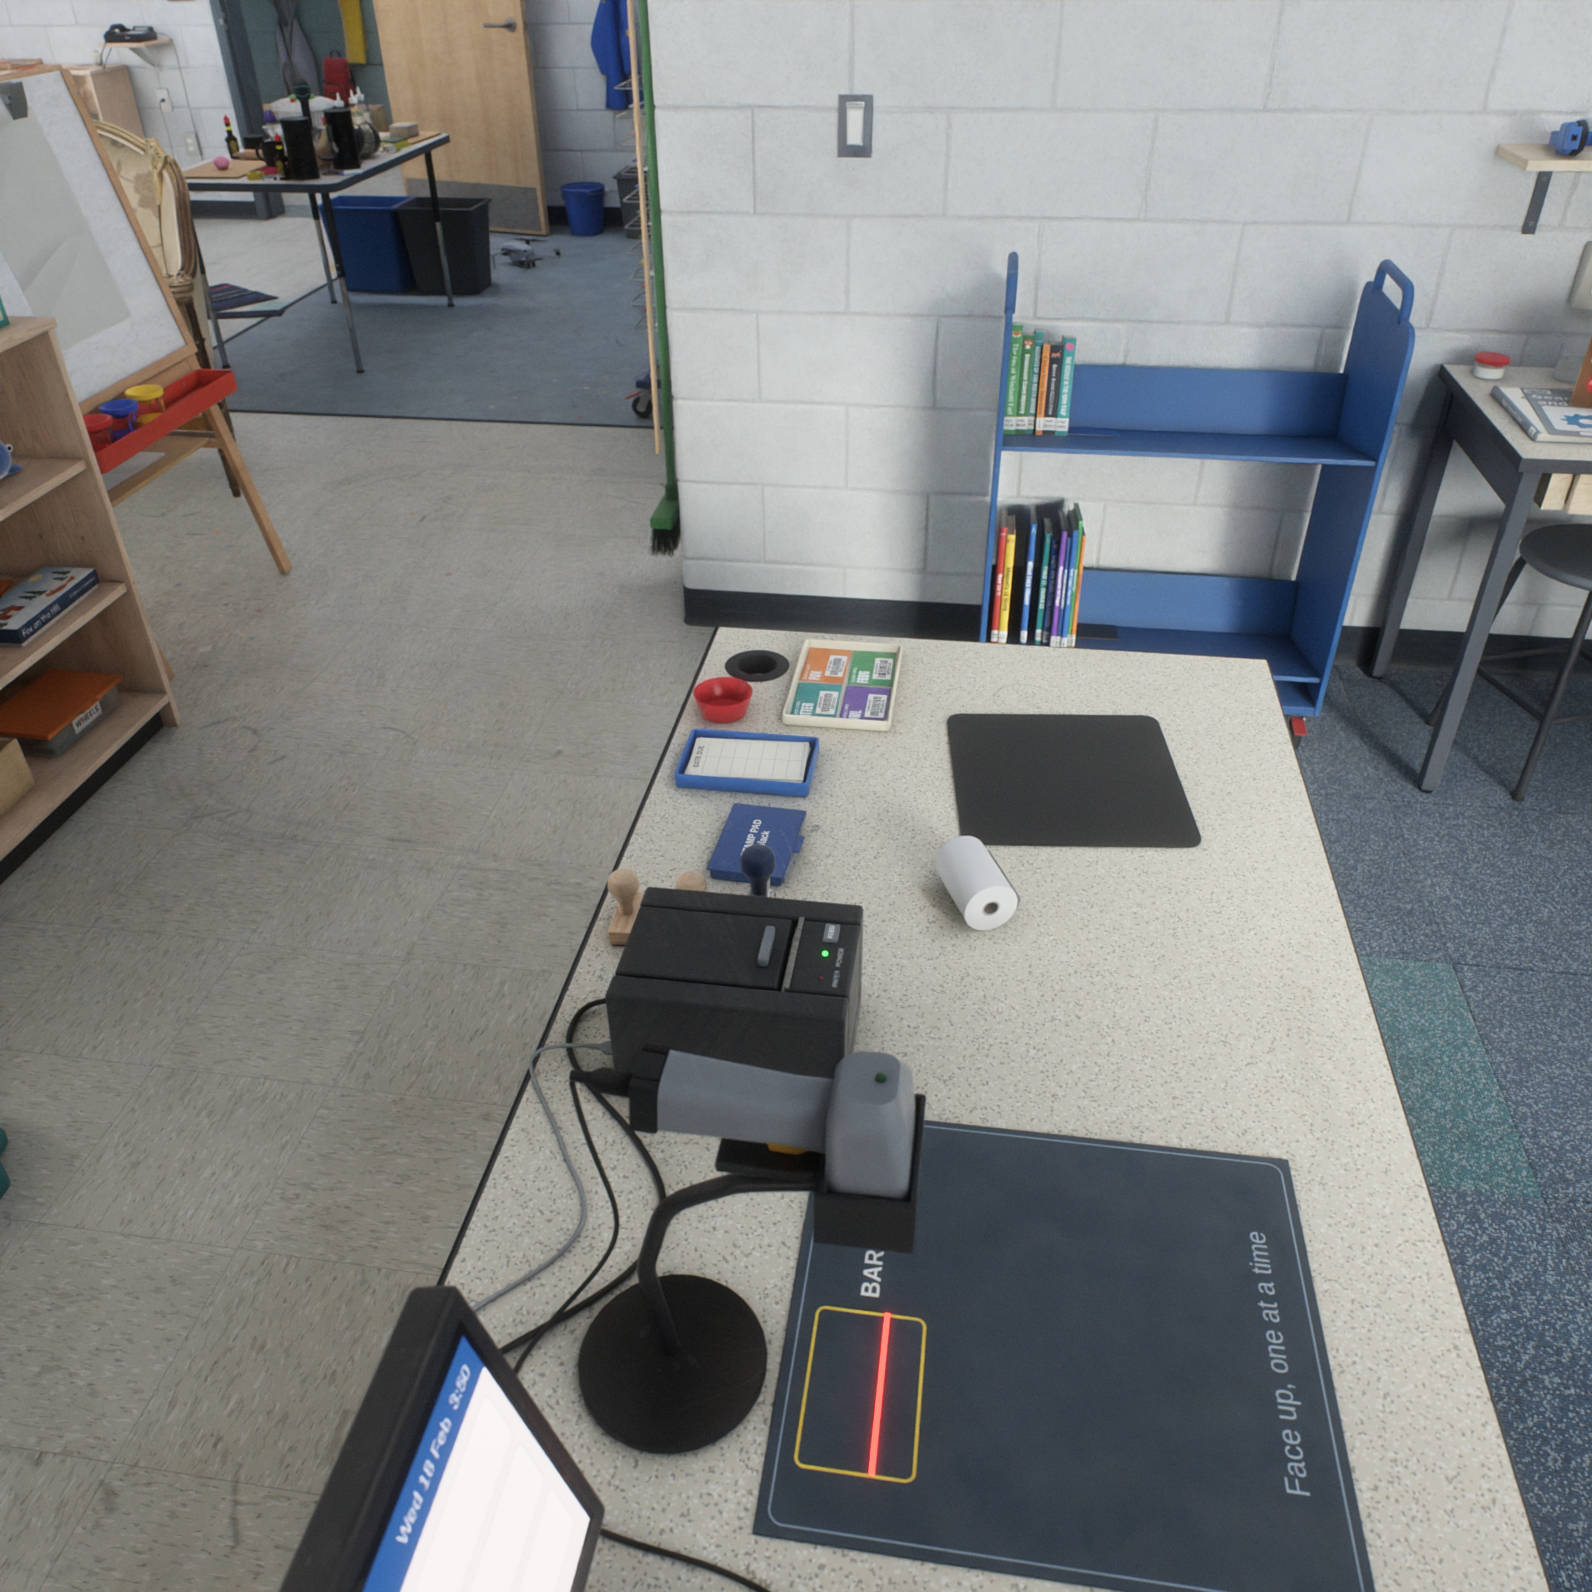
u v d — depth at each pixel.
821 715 1.521
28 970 2.300
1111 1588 0.741
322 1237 1.834
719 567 3.244
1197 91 2.511
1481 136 2.481
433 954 2.320
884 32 2.534
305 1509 1.525
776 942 1.033
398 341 5.509
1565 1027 2.135
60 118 2.956
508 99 6.800
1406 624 3.054
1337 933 1.201
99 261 3.032
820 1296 0.897
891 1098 0.665
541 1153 1.004
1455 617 3.027
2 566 2.788
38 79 2.903
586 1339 0.863
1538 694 3.004
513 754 2.855
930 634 3.256
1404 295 2.349
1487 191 2.531
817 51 2.570
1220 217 2.628
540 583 3.560
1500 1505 0.777
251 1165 1.940
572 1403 0.838
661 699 3.041
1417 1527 0.768
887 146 2.647
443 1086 2.063
